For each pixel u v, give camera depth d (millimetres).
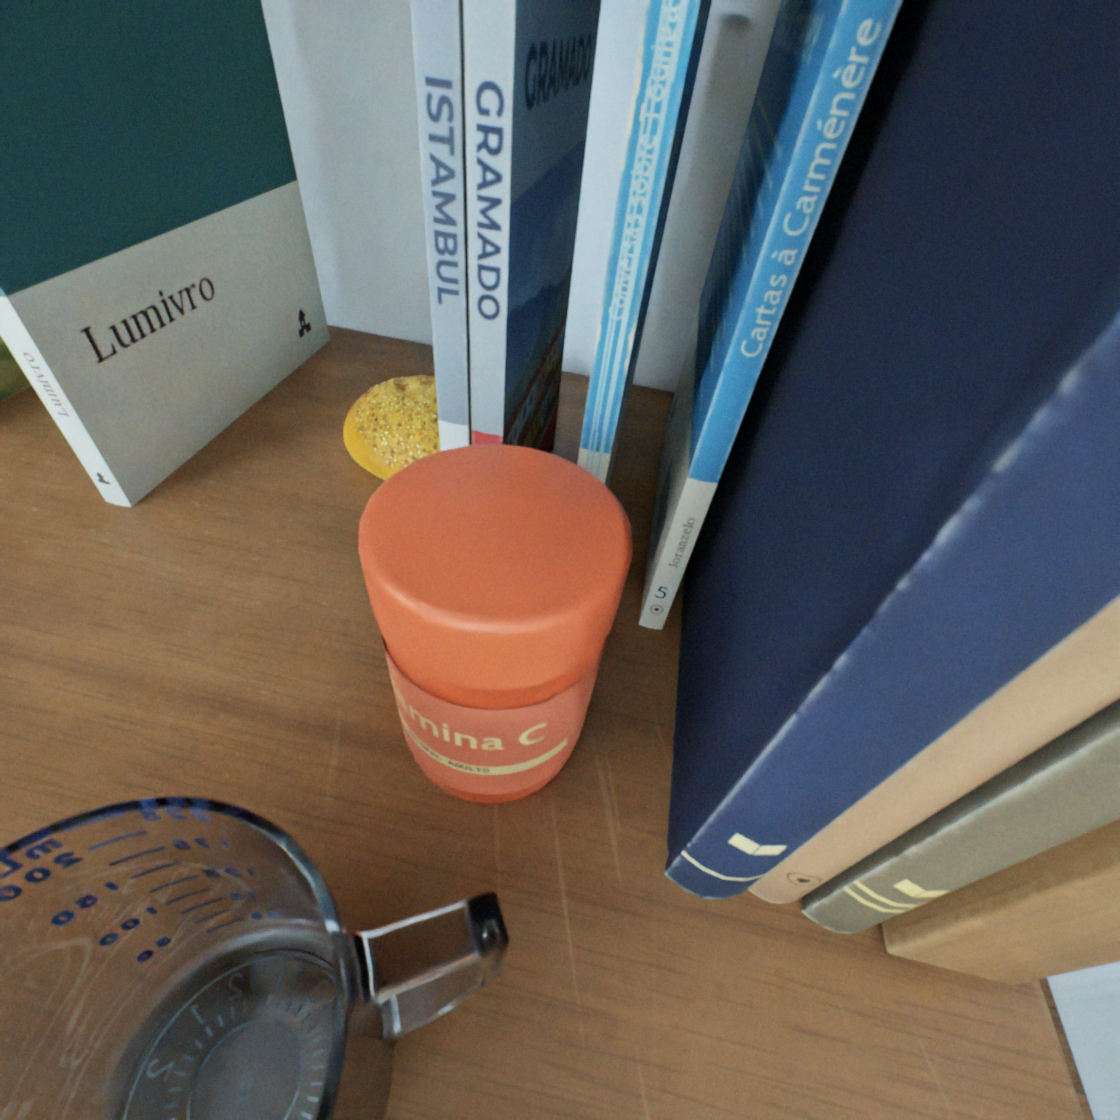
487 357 161
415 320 374
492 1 108
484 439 181
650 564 236
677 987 146
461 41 116
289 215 305
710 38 252
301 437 294
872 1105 134
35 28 174
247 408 306
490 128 123
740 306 142
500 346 158
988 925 127
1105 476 53
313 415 308
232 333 283
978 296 68
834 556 94
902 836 124
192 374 263
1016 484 58
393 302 368
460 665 114
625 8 251
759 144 175
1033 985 155
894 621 75
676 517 187
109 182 206
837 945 157
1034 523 59
